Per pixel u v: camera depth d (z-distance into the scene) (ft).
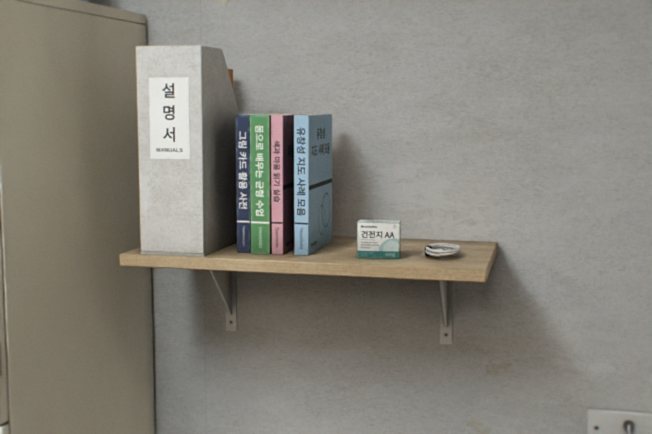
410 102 5.087
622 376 5.003
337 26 5.130
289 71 5.223
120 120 5.076
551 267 5.020
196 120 4.485
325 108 5.201
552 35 4.872
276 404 5.487
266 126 4.551
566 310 5.029
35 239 4.278
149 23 5.381
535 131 4.952
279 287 5.394
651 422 4.952
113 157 5.009
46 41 4.315
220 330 5.512
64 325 4.559
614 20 4.793
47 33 4.322
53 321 4.457
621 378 5.005
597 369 5.029
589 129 4.887
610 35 4.806
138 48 4.509
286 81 5.235
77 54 4.598
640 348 4.963
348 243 4.999
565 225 4.975
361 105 5.152
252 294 5.438
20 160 4.137
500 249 5.071
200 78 4.454
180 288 5.539
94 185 4.812
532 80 4.924
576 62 4.861
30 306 4.255
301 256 4.575
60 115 4.459
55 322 4.475
